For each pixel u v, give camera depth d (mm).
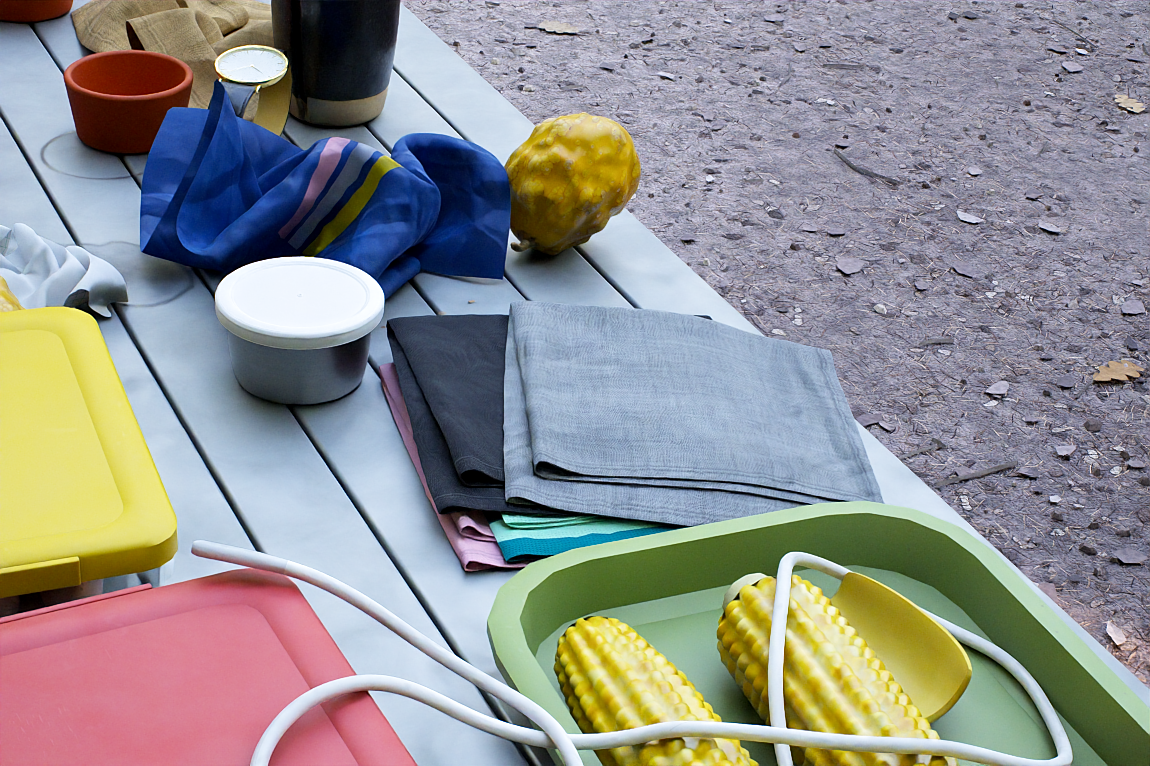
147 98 1107
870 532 824
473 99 1232
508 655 726
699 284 1047
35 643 658
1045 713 751
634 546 789
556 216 1034
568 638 726
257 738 627
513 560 820
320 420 908
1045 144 3283
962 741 744
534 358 924
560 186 1029
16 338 833
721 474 864
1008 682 774
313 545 826
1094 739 739
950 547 811
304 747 626
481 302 1013
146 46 1190
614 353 943
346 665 658
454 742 730
